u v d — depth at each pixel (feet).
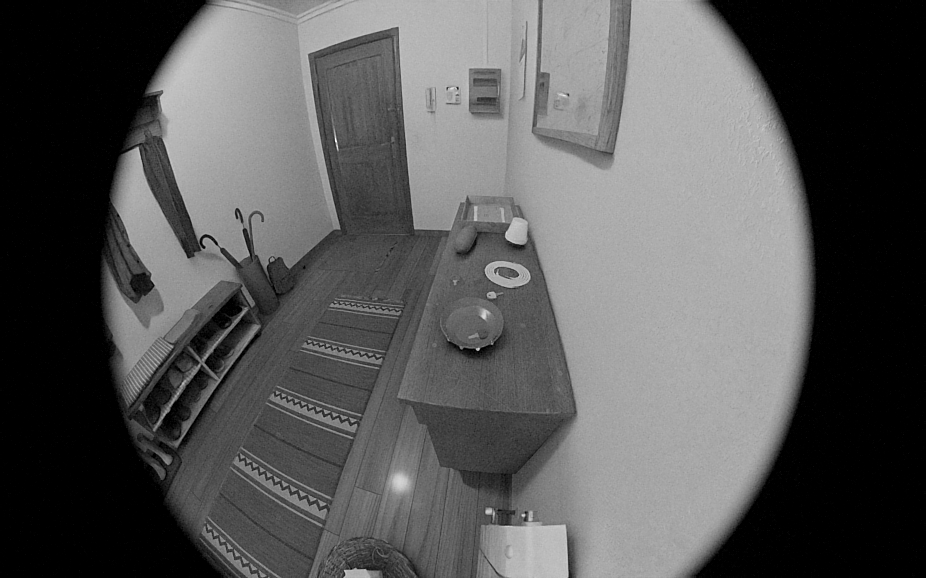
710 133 0.348
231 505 1.820
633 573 0.352
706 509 0.242
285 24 4.076
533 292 1.906
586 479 0.873
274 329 4.928
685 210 0.490
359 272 6.919
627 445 0.651
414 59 5.374
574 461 1.049
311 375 3.995
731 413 0.276
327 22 4.596
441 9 4.442
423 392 1.226
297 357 4.307
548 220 2.101
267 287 5.120
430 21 4.674
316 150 7.239
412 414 3.548
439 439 1.671
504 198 3.577
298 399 3.553
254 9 2.820
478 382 1.274
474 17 4.515
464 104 6.053
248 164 4.554
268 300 5.182
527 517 0.858
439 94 5.949
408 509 2.395
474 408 1.150
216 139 3.394
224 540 1.363
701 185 0.416
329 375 4.036
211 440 2.510
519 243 2.426
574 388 1.246
